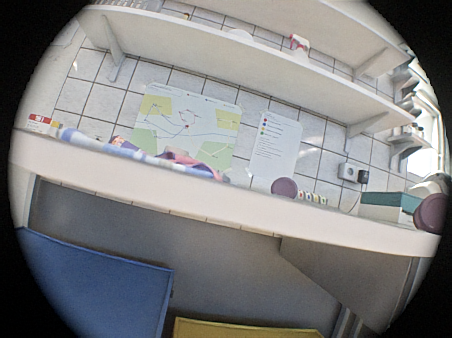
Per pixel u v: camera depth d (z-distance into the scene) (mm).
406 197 572
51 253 508
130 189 188
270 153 851
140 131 762
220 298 784
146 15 533
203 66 752
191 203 197
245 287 804
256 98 854
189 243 775
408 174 994
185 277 765
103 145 251
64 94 714
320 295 863
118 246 728
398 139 893
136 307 417
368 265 385
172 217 770
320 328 856
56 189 696
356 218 230
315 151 891
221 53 652
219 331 638
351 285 412
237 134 831
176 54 708
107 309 377
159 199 192
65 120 712
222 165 811
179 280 760
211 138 809
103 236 720
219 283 787
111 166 186
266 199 211
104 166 184
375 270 364
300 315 841
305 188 872
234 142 826
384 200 640
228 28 851
